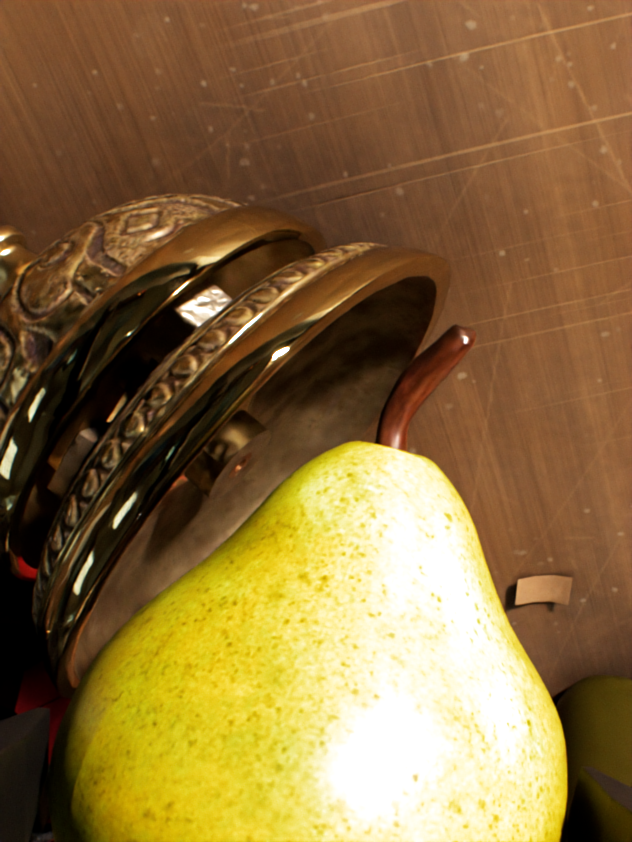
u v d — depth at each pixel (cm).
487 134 22.6
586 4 21.0
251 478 25.7
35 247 24.0
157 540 23.6
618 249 24.3
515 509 29.0
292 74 21.7
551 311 25.3
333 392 25.4
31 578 21.9
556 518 29.2
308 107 22.2
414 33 21.3
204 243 18.9
